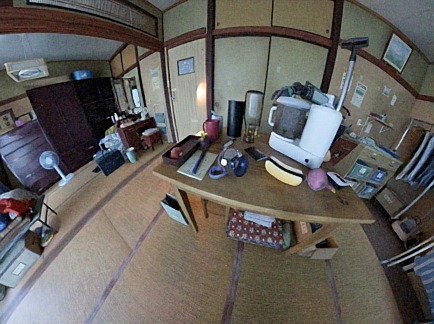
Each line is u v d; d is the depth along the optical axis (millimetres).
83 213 539
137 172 1247
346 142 654
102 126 1546
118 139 1791
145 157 1590
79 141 1055
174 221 771
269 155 420
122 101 1321
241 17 720
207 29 854
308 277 381
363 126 725
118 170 1230
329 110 228
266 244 607
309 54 694
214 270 500
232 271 496
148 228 670
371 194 683
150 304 268
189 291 380
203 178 294
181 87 1413
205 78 1249
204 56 1079
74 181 818
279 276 438
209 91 1326
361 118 702
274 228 600
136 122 1541
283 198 235
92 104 1180
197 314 282
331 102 609
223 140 531
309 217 189
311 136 307
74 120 883
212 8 683
